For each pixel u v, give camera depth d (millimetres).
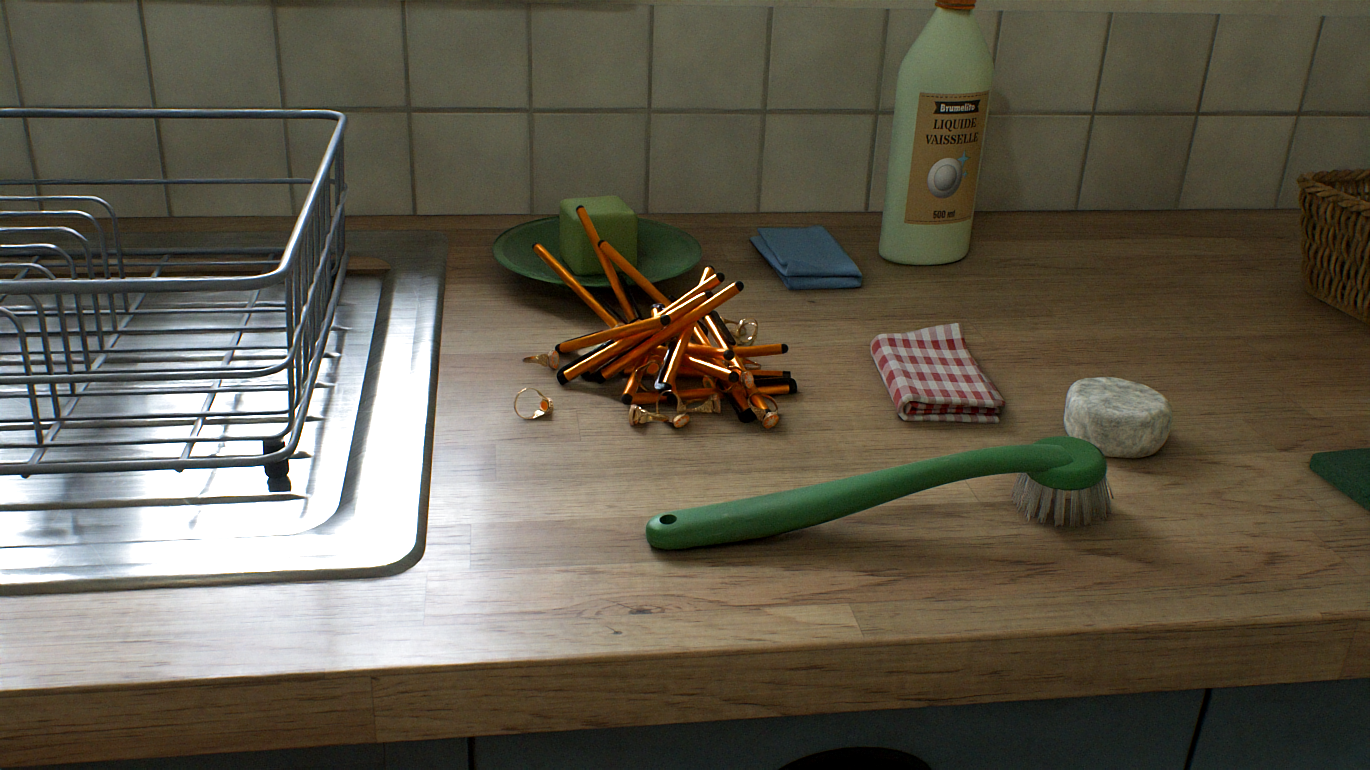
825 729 630
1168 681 601
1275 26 1116
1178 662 597
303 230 670
